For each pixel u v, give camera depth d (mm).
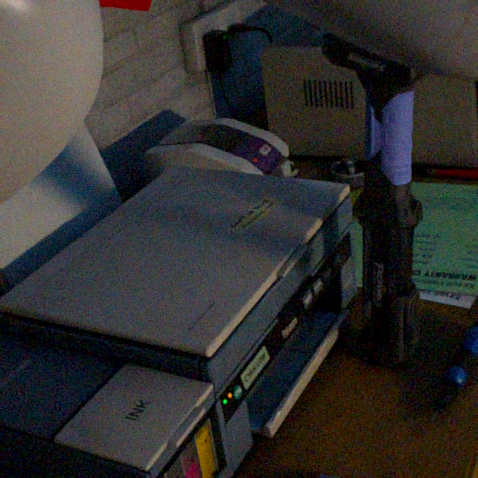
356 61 725
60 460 648
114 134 1270
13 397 692
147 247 828
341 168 1317
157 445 615
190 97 1453
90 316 726
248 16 1603
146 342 693
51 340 754
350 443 771
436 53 237
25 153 167
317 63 1290
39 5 138
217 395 686
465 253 1042
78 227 932
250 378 741
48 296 765
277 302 770
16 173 174
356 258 1068
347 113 1309
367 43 245
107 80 1237
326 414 812
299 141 1378
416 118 1256
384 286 820
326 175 1321
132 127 1310
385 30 234
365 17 231
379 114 744
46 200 898
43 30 140
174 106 1411
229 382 702
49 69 147
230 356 698
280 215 857
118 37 1247
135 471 605
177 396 663
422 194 1205
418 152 1283
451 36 230
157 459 612
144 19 1300
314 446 774
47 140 168
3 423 664
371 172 774
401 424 785
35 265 873
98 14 162
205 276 764
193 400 657
